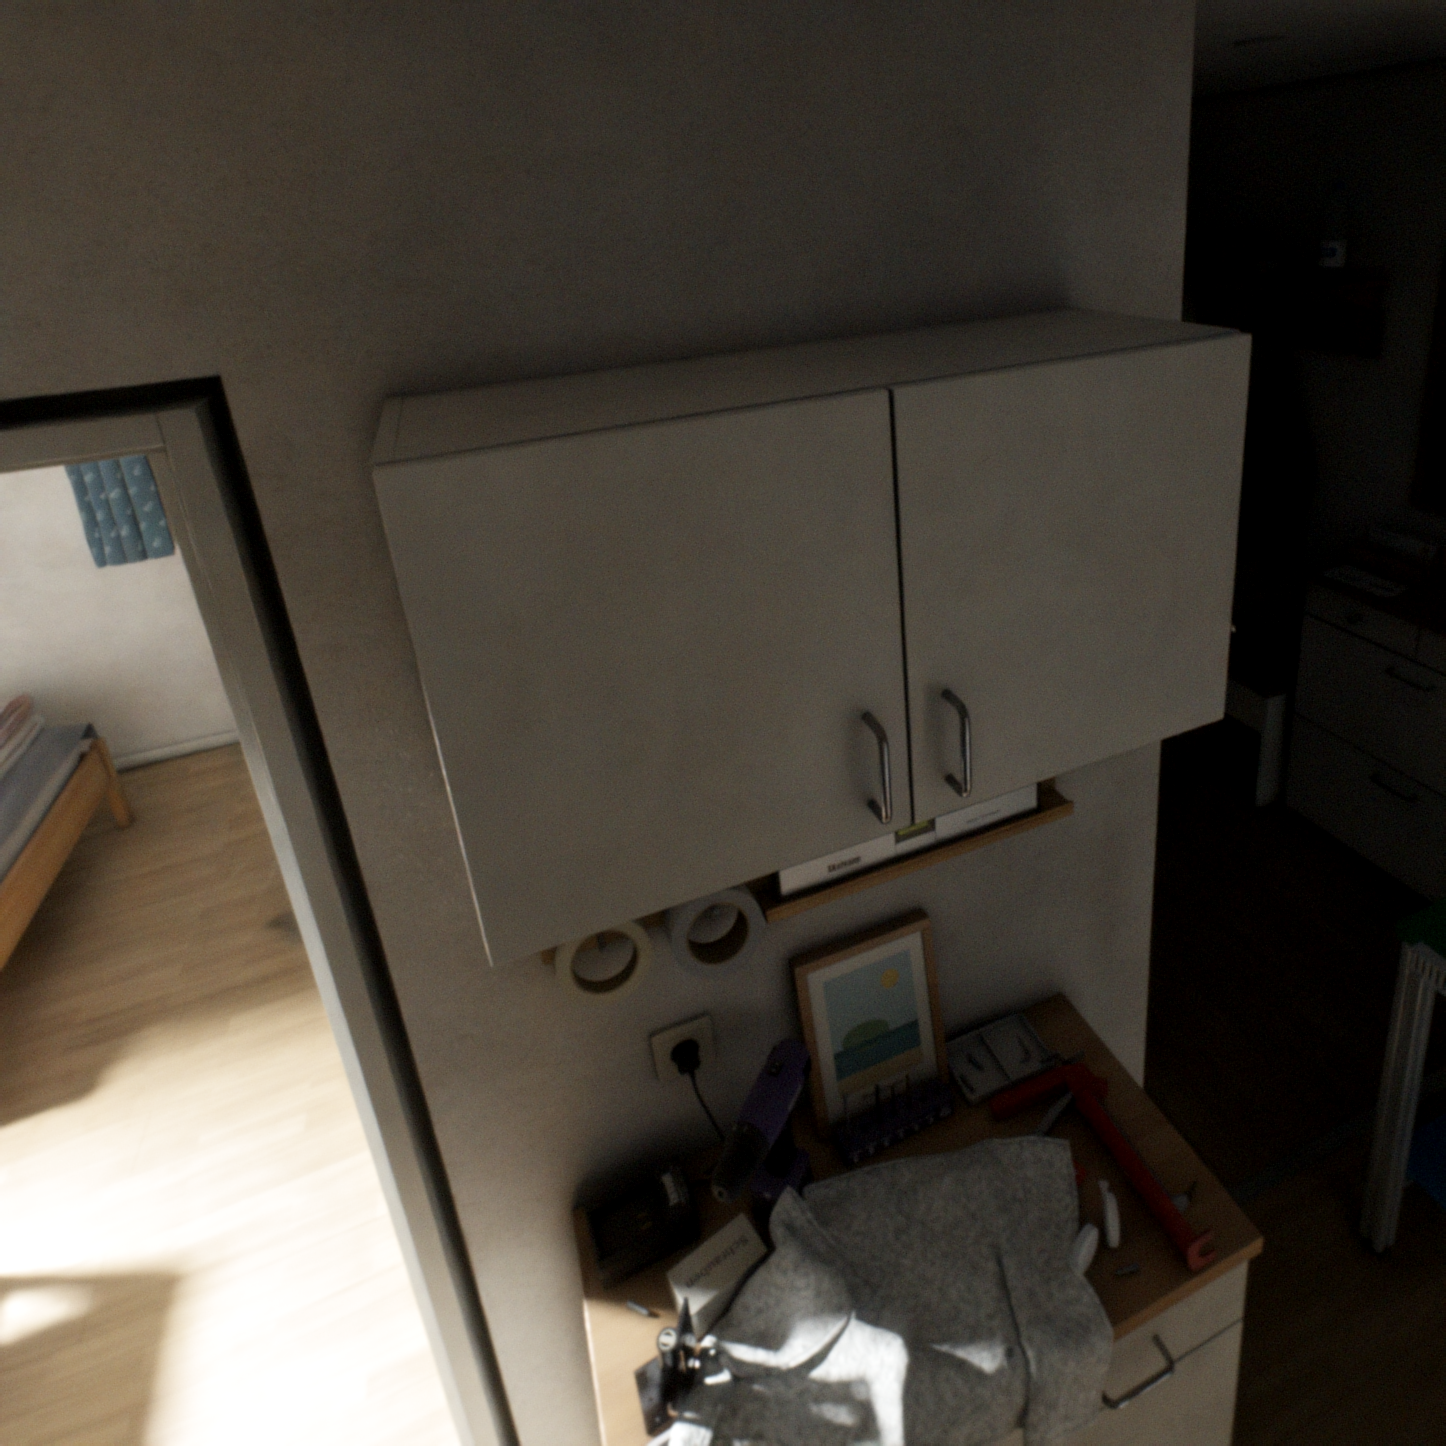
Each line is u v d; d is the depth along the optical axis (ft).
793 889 3.917
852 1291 3.695
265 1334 6.336
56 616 12.456
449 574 2.223
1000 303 3.733
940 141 3.448
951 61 3.381
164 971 9.529
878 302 3.526
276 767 3.125
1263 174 10.423
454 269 2.929
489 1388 4.372
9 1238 7.069
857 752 2.841
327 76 2.666
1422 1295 6.083
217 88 2.576
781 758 2.738
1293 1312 6.038
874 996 4.343
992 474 2.758
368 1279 6.613
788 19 3.119
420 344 2.949
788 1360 3.504
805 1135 4.369
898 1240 3.865
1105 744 3.254
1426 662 8.591
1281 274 10.265
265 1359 6.196
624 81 2.974
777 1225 3.781
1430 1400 5.570
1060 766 3.197
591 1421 4.524
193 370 2.731
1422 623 8.482
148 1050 8.617
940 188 3.499
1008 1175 4.094
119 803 11.833
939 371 2.716
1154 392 2.915
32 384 2.594
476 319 2.994
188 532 3.153
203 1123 7.867
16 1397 6.045
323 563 3.011
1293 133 9.968
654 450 2.338
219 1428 5.849
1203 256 10.557
